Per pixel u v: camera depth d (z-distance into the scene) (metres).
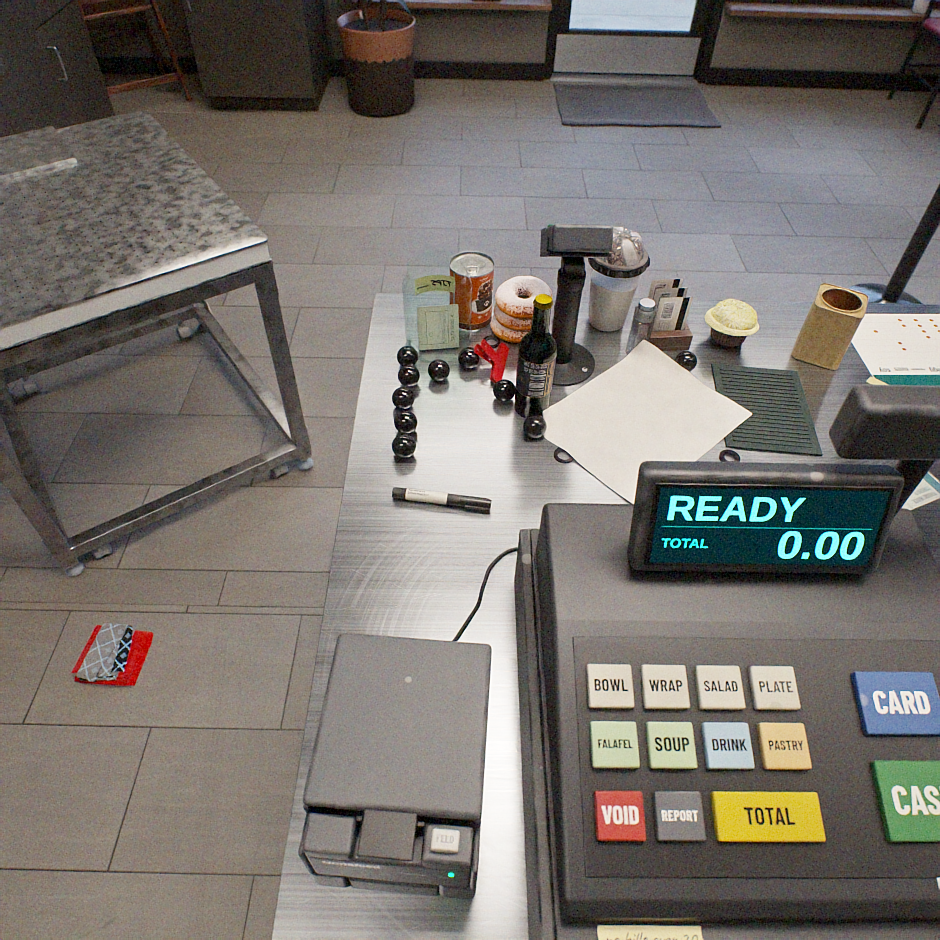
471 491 0.987
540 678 0.690
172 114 4.020
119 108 4.068
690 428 1.076
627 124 3.990
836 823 0.566
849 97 4.354
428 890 0.638
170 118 3.983
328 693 0.640
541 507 0.970
